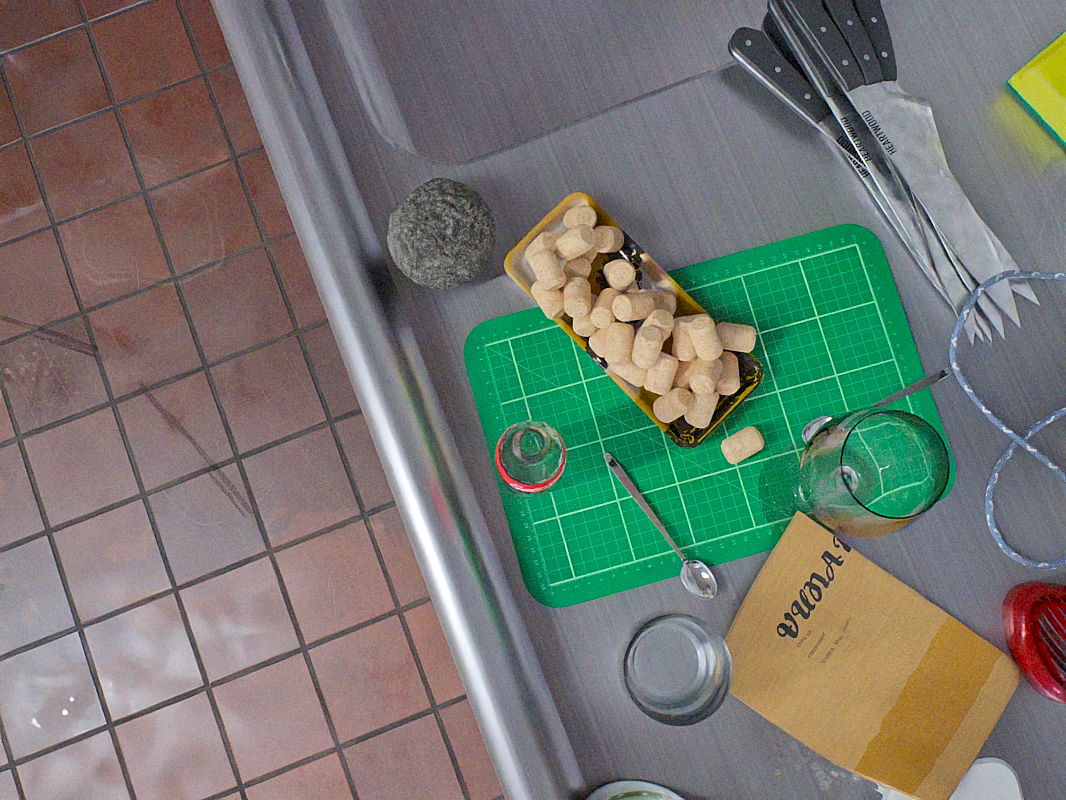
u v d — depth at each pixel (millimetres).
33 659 1722
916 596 872
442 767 1691
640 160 935
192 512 1756
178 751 1698
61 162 1850
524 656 869
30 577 1742
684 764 858
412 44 1183
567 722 863
